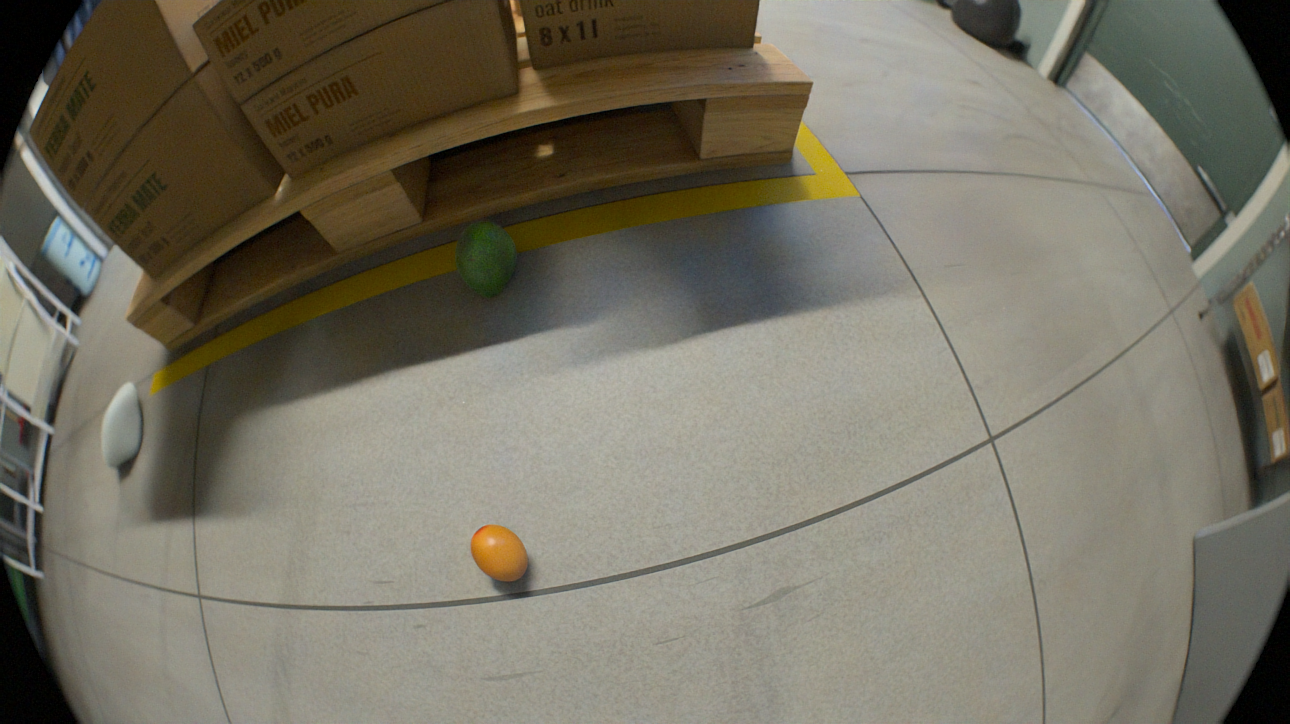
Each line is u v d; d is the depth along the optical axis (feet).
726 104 1.426
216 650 0.820
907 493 1.171
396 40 0.941
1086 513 1.056
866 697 0.902
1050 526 1.062
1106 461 1.136
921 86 2.324
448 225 1.635
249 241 1.757
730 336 1.410
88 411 1.242
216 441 1.234
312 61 0.847
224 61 0.612
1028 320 1.443
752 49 1.479
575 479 1.220
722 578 1.094
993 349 1.382
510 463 1.239
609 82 1.329
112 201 0.595
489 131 1.289
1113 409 1.237
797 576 1.086
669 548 1.134
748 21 1.347
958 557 1.066
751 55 1.448
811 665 0.967
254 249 1.620
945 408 1.286
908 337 1.405
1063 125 2.526
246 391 1.340
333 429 1.277
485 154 1.756
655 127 1.801
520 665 0.982
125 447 1.064
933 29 3.199
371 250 1.592
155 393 1.331
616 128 1.802
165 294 1.125
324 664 0.910
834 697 0.914
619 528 1.159
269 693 0.800
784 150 1.720
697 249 1.567
